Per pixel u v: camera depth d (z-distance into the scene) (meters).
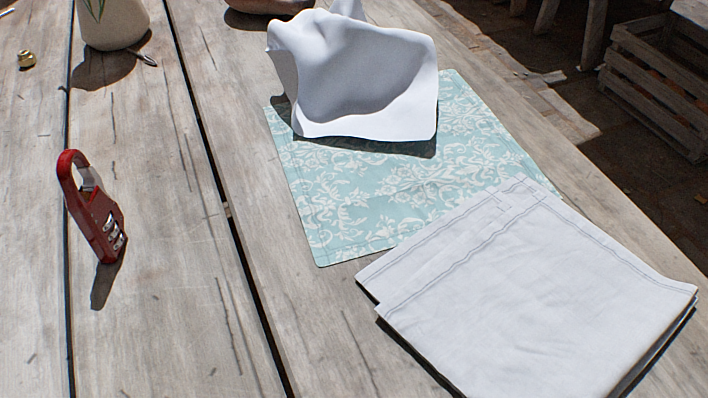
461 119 0.405
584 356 0.255
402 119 0.385
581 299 0.280
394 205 0.342
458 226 0.323
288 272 0.308
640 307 0.272
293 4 0.485
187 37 0.512
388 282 0.295
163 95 0.440
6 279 0.306
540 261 0.299
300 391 0.256
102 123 0.416
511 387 0.246
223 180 0.366
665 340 0.262
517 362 0.256
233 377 0.262
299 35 0.397
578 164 0.369
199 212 0.343
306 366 0.266
